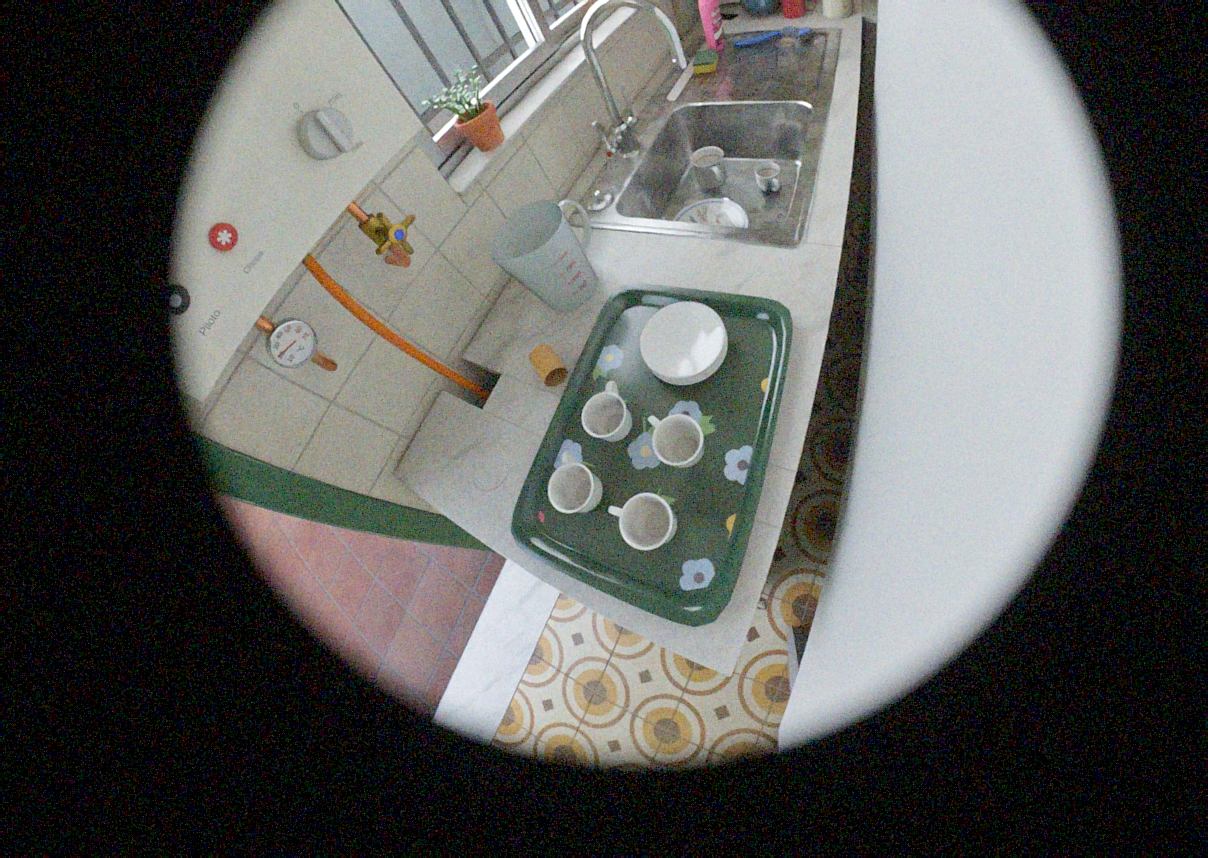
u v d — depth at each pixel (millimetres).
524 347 689
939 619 121
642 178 923
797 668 547
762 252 656
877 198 721
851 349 1384
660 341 575
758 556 407
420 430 649
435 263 652
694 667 952
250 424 407
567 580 447
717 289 640
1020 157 126
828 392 1323
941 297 231
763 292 611
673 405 545
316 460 494
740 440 490
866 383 545
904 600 168
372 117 326
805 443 1250
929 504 179
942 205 248
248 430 404
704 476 477
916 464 221
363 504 559
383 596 1299
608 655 1026
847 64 929
